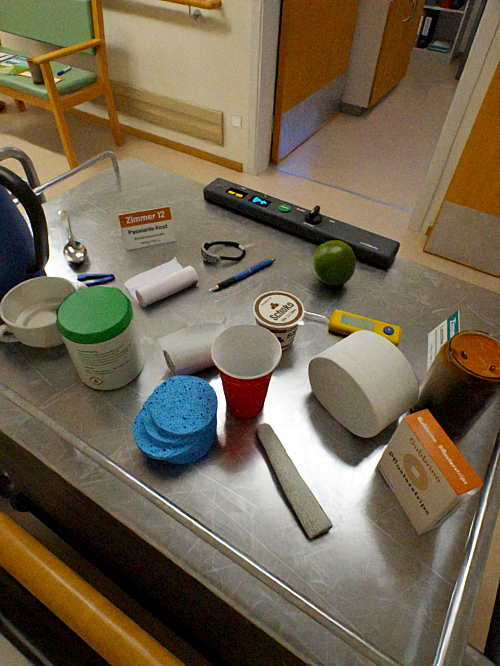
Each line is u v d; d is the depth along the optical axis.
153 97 2.901
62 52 2.456
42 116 3.415
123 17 2.666
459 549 0.459
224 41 2.418
